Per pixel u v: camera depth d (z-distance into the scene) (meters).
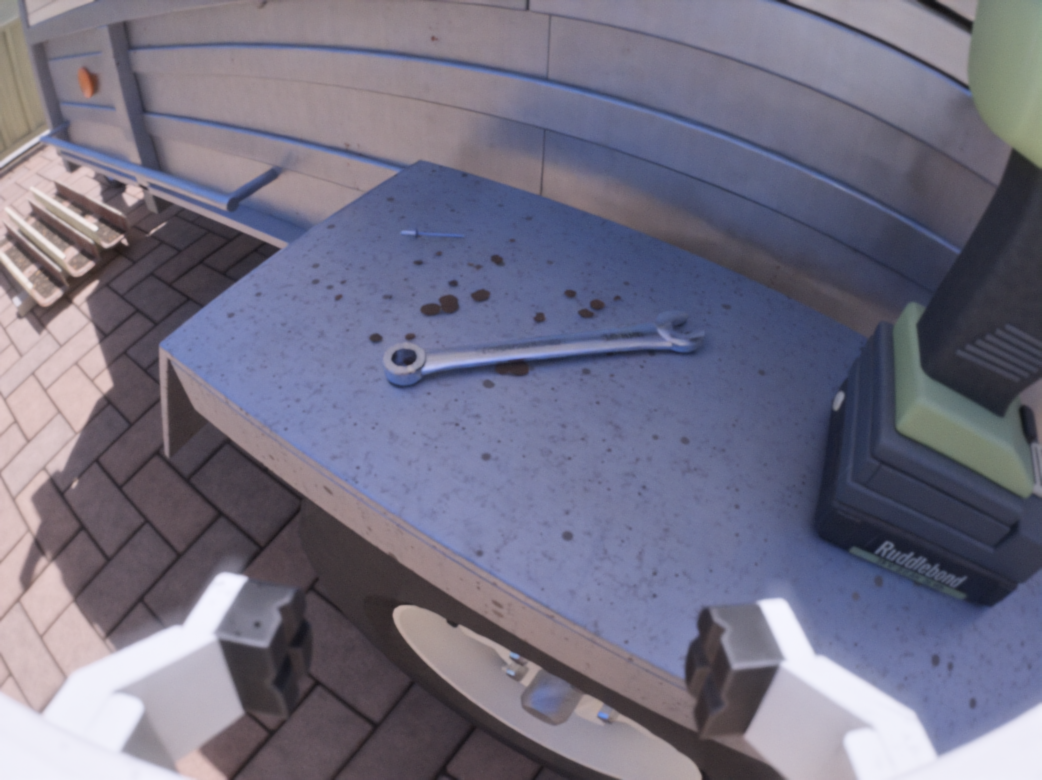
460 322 0.278
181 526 0.951
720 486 0.217
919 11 0.147
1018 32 0.062
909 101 0.181
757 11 0.202
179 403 0.383
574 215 0.342
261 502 0.988
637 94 0.299
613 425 0.238
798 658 0.070
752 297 0.294
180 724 0.068
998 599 0.155
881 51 0.175
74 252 1.491
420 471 0.224
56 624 0.794
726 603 0.185
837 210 0.262
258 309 0.288
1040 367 0.117
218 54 0.462
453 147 0.406
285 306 0.289
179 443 0.504
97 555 0.897
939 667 0.154
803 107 0.243
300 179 0.535
